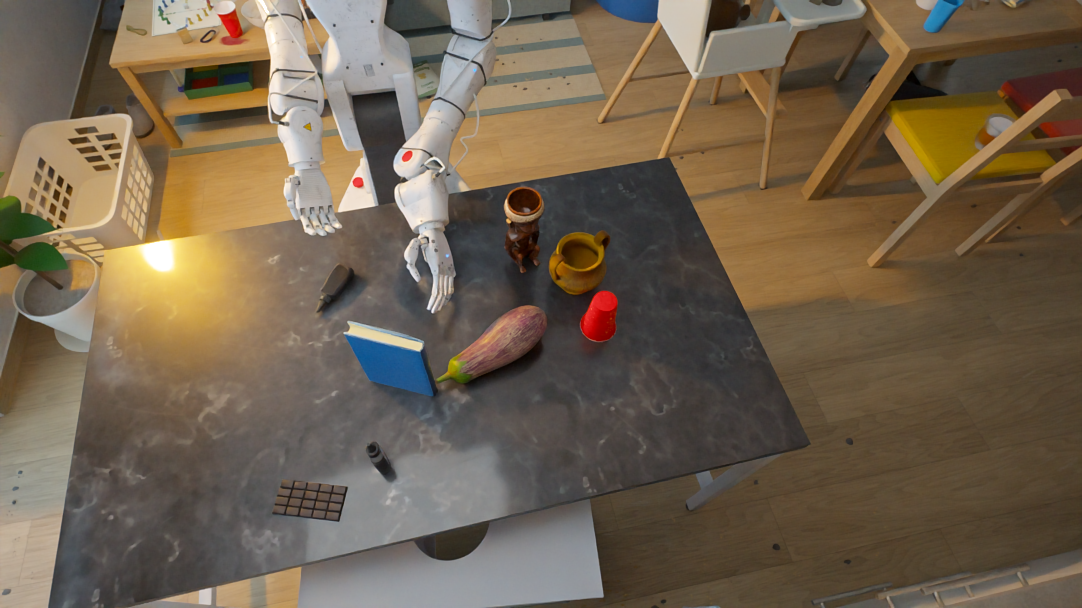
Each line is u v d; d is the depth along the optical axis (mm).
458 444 1130
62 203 2382
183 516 1058
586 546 1169
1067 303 2167
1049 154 2020
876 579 1685
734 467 1397
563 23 3007
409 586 1130
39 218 1678
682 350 1236
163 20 2262
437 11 2852
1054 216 2379
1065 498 1805
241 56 2231
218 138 2570
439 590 1127
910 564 1706
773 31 1854
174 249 1362
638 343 1244
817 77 2811
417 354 1004
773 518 1770
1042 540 1742
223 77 2517
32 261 1708
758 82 2268
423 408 1167
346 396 1179
